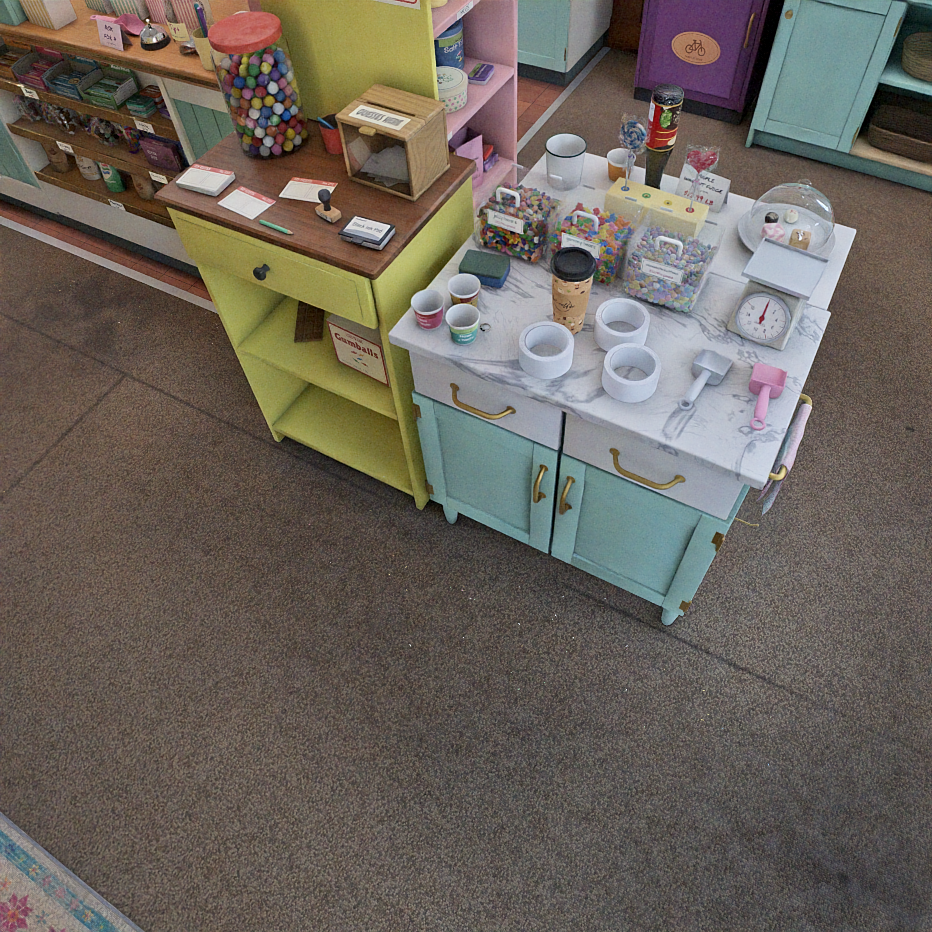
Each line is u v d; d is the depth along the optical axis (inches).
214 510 85.12
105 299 107.02
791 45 104.28
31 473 89.58
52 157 104.56
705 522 54.78
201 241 61.79
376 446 84.73
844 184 113.53
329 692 72.34
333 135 60.41
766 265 51.01
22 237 116.95
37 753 70.12
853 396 89.69
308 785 67.44
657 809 64.72
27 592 80.23
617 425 50.26
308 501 85.15
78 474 89.10
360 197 58.32
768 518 80.74
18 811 67.08
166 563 81.47
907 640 72.03
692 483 52.05
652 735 68.39
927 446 84.96
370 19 54.13
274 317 78.02
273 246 57.09
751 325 52.61
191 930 61.01
